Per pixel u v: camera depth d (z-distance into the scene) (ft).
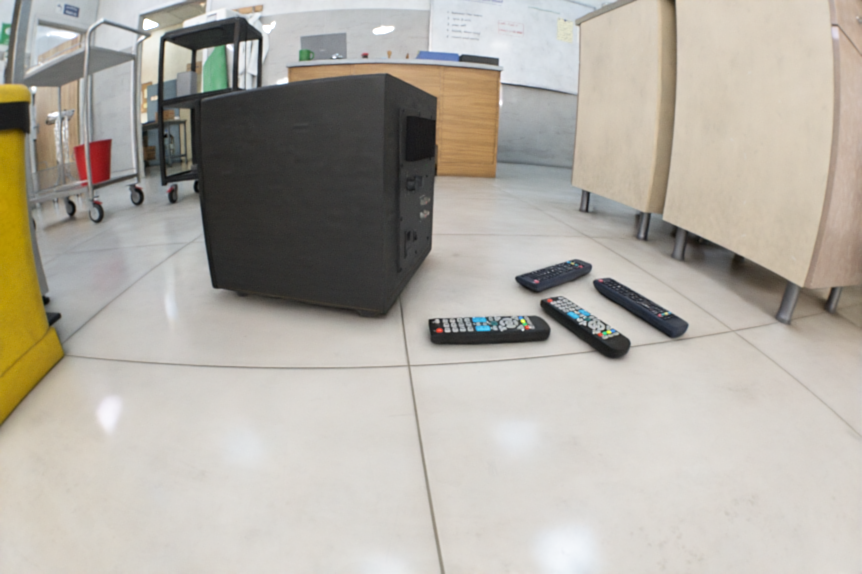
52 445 0.745
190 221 3.813
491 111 7.423
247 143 1.562
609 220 4.457
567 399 1.296
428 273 2.437
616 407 1.238
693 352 1.567
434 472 0.987
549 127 12.819
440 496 0.906
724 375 1.365
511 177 8.300
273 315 1.814
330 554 0.711
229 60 10.200
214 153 1.616
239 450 0.982
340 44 6.963
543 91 12.248
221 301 1.925
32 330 0.979
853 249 1.533
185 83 4.614
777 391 1.197
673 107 2.974
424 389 1.348
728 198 2.247
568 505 0.860
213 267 1.877
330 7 10.089
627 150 3.548
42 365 1.030
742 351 1.545
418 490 0.923
